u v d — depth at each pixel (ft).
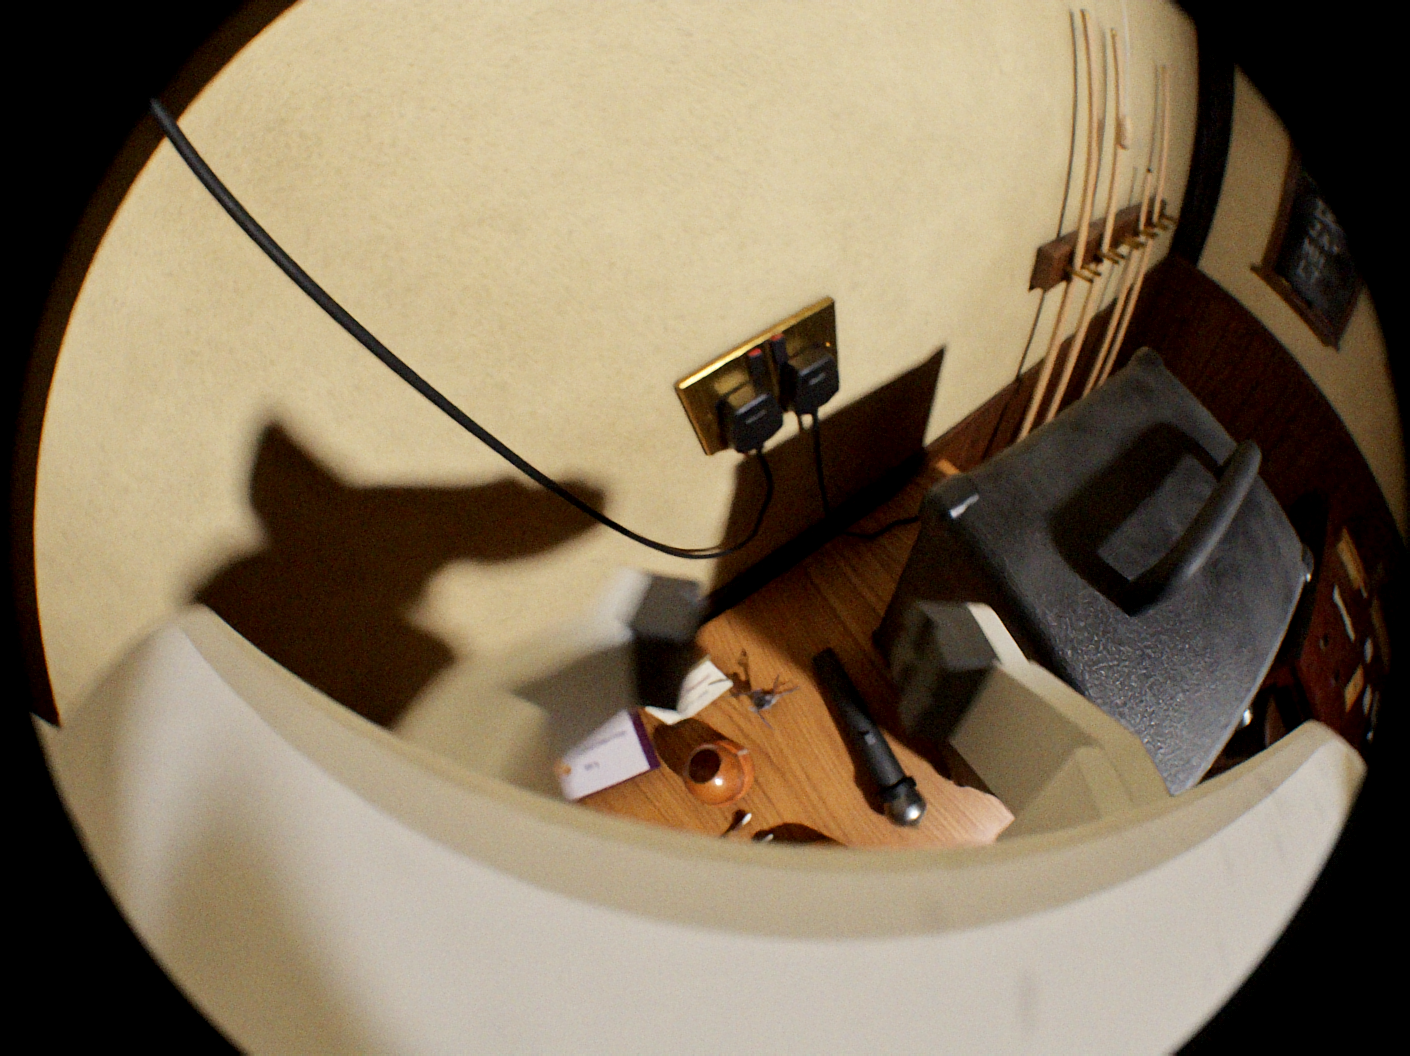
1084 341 2.164
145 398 0.245
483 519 0.921
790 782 1.444
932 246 0.942
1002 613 0.541
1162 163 0.804
